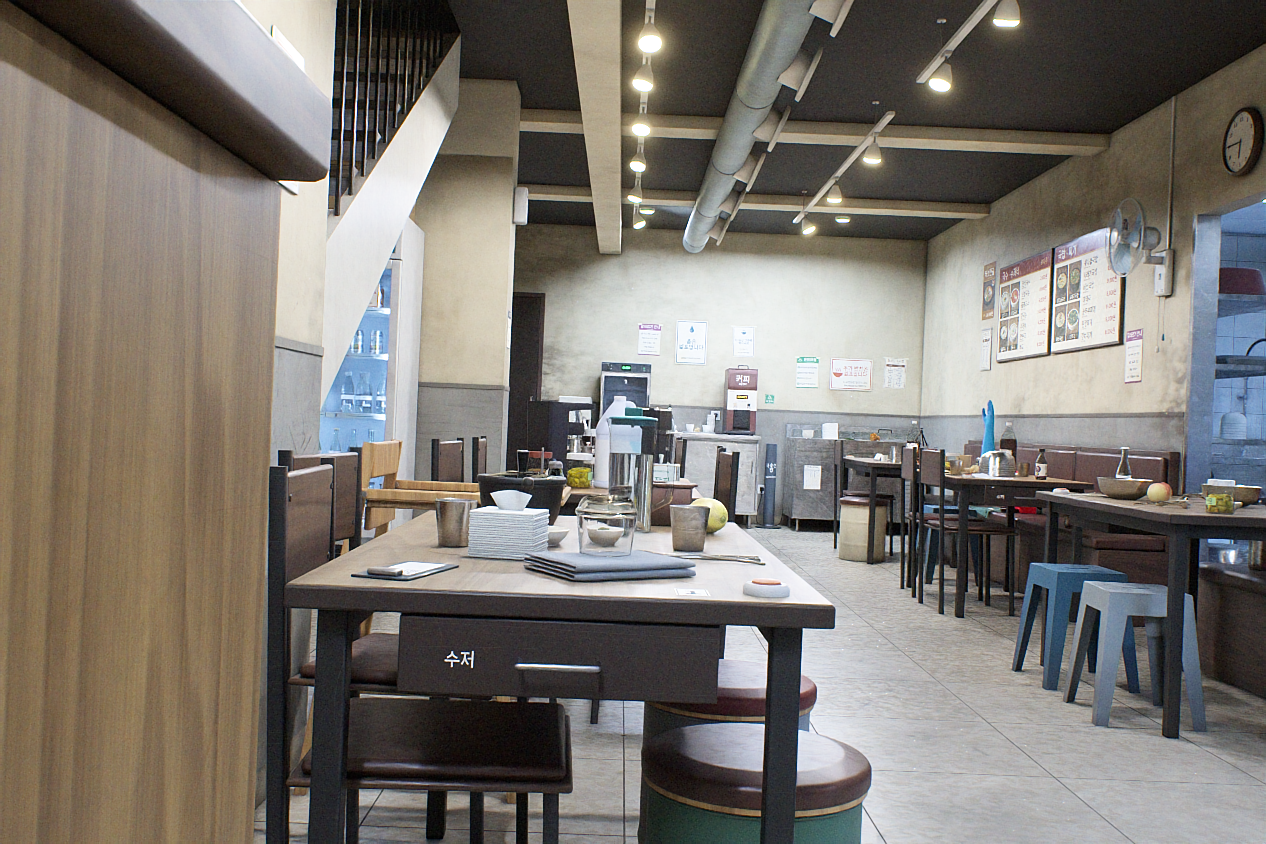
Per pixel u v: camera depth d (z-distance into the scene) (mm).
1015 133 7092
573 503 3581
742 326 11299
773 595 1547
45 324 245
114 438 280
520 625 1502
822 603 1512
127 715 295
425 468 6476
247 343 376
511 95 6490
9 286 230
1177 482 6032
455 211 6485
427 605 1494
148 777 310
